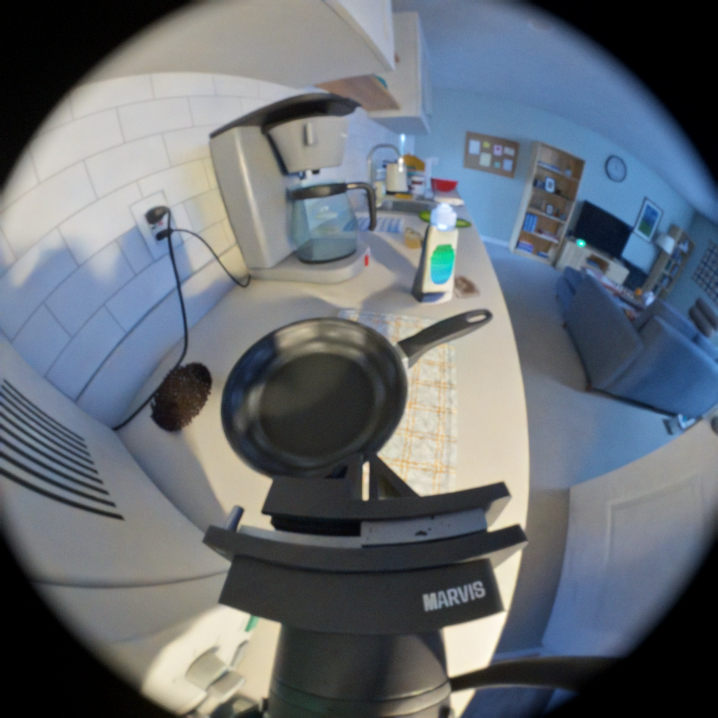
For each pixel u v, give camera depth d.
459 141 1.926
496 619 0.084
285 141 0.221
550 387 1.208
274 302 0.387
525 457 0.184
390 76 0.529
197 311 0.367
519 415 0.217
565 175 1.438
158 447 0.206
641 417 0.873
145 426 0.225
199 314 0.373
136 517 0.082
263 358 0.264
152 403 0.233
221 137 0.195
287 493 0.066
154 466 0.188
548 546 0.607
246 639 0.069
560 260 2.272
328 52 0.157
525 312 1.741
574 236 2.007
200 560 0.091
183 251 0.309
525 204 2.076
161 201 0.222
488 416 0.221
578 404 1.088
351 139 0.731
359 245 0.451
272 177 0.307
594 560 0.349
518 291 1.978
